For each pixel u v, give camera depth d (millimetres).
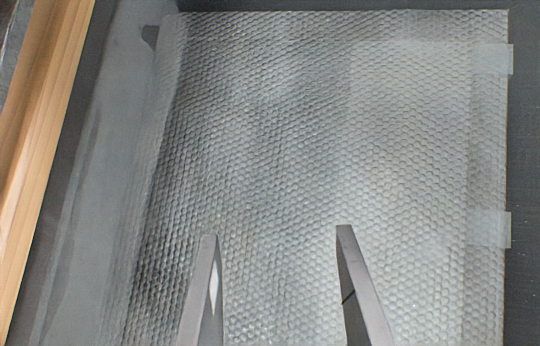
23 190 400
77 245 523
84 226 532
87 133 529
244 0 898
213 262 115
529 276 615
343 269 115
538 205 634
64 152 497
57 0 424
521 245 628
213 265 115
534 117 666
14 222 393
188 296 102
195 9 931
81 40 456
